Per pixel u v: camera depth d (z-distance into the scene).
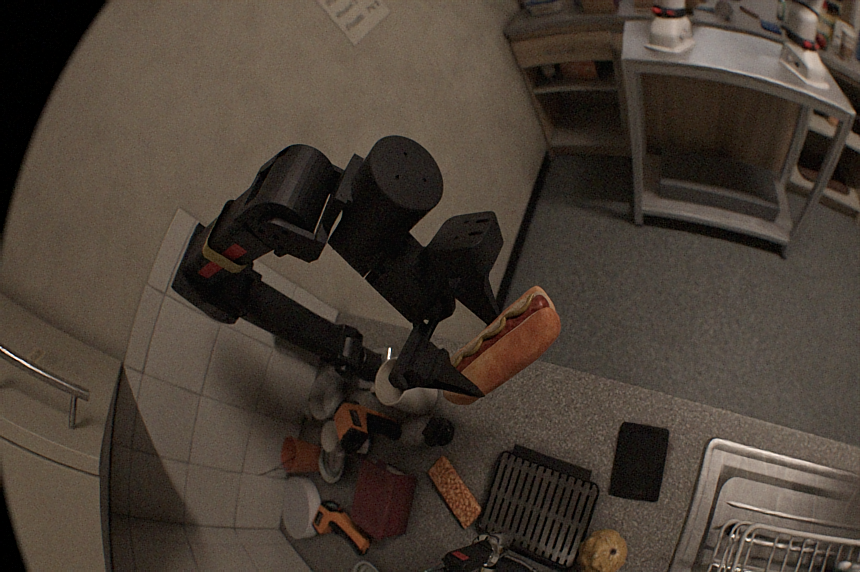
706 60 0.589
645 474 0.412
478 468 0.517
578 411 0.482
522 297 0.322
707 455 0.381
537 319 0.290
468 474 0.521
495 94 1.171
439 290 0.269
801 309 1.030
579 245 1.600
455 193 1.124
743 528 0.330
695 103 1.059
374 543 0.551
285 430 0.685
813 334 0.977
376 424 0.535
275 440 0.659
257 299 0.355
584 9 0.856
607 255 1.521
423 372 0.246
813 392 0.925
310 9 0.389
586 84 1.289
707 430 0.394
